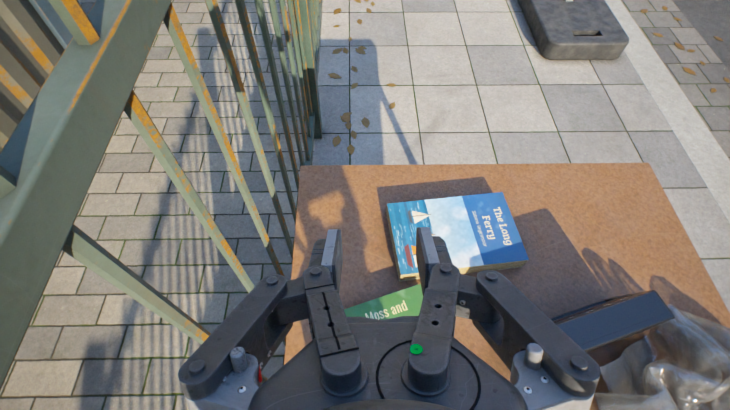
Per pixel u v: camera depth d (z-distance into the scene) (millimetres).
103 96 229
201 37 2007
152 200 1461
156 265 1319
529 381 125
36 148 188
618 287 515
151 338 1189
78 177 208
